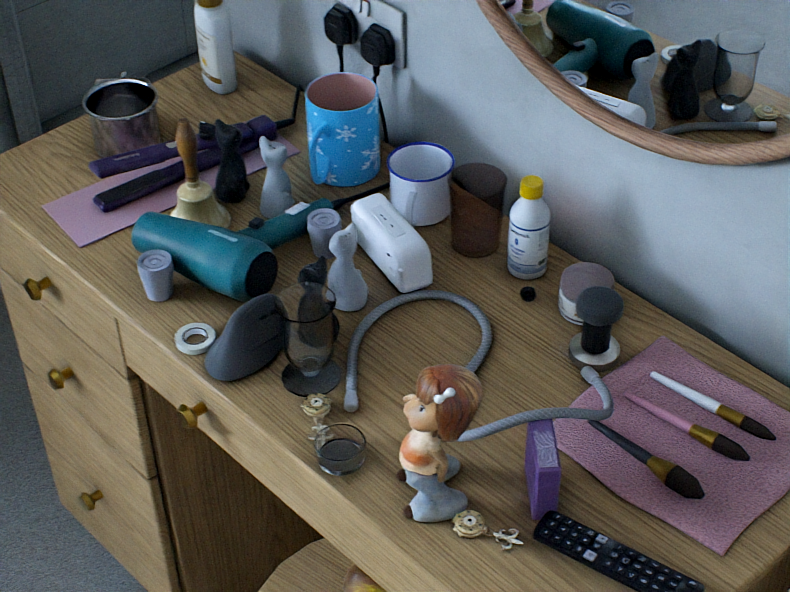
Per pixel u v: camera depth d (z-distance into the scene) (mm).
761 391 1564
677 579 1346
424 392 1345
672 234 1628
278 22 2043
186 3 3465
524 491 1461
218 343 1582
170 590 2132
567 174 1718
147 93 1927
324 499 1532
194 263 1666
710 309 1640
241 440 1629
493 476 1477
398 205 1786
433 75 1825
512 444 1511
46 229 1805
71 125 1982
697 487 1426
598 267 1654
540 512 1422
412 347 1627
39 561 2354
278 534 2241
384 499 1456
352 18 1875
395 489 1466
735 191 1519
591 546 1377
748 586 1376
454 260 1744
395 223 1681
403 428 1531
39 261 1860
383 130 1934
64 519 2421
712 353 1611
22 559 2357
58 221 1812
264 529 2206
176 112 2002
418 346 1628
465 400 1345
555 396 1564
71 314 1866
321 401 1546
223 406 1581
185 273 1689
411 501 1442
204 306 1687
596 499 1451
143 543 2119
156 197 1847
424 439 1388
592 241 1744
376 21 1848
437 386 1338
